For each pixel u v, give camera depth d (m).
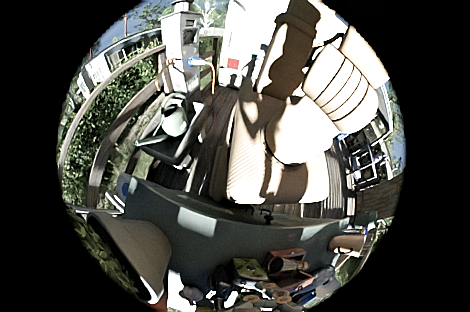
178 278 0.074
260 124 0.198
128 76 0.871
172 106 0.560
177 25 0.184
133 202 0.134
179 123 0.584
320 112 0.084
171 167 0.878
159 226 0.130
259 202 0.155
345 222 0.159
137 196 0.143
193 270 0.097
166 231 0.129
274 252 0.125
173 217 0.146
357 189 1.128
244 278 0.064
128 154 1.244
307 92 0.081
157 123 0.652
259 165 0.162
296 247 0.138
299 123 0.104
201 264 0.109
